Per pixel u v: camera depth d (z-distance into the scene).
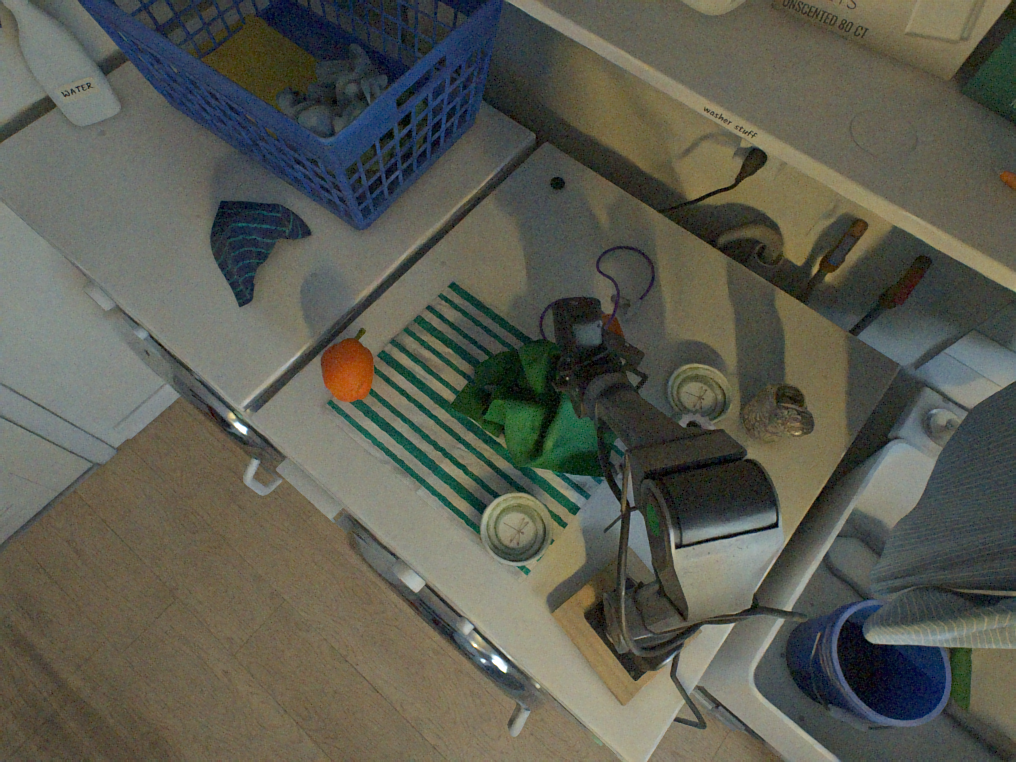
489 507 0.867
